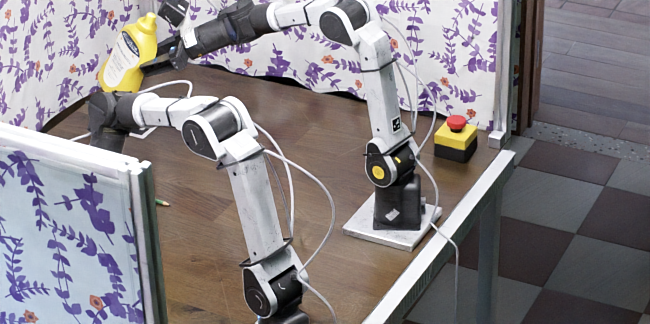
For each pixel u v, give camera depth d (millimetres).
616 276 4023
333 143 2909
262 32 2610
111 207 1648
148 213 1683
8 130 1735
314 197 2732
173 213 2696
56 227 1720
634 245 4155
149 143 2930
